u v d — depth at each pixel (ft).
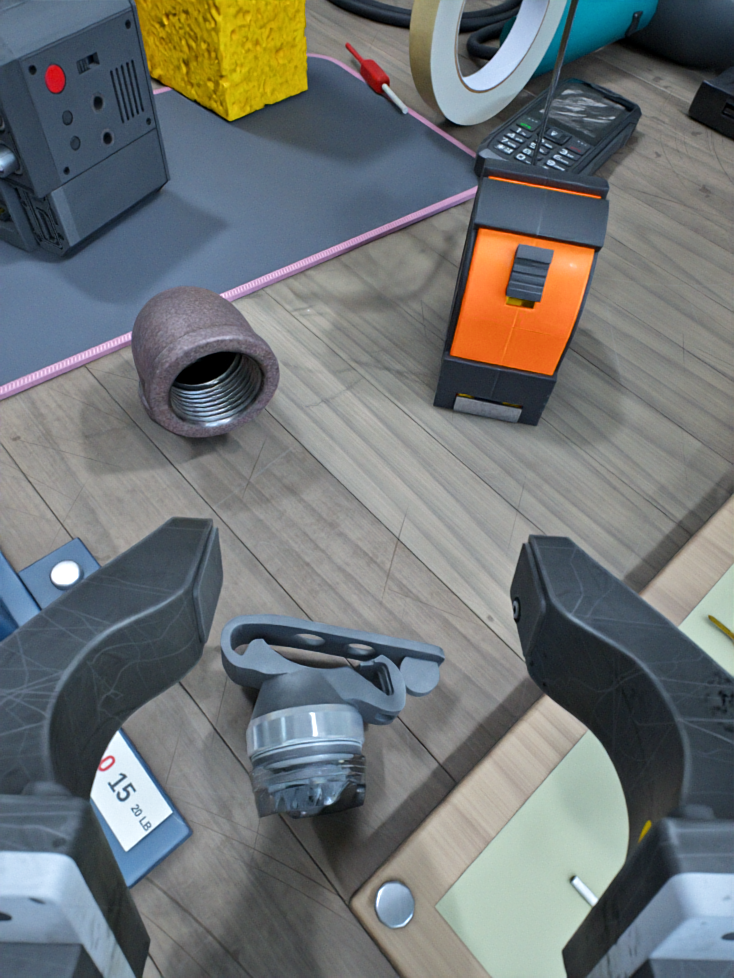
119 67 0.867
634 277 1.068
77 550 0.701
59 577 0.672
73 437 0.800
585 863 0.530
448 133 1.278
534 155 0.915
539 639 0.400
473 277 0.724
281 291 0.980
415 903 0.506
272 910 0.546
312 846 0.574
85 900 0.231
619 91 1.438
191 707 0.632
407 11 1.529
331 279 1.005
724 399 0.926
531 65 1.300
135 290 0.943
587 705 0.386
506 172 0.731
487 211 0.703
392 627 0.695
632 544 0.777
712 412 0.910
